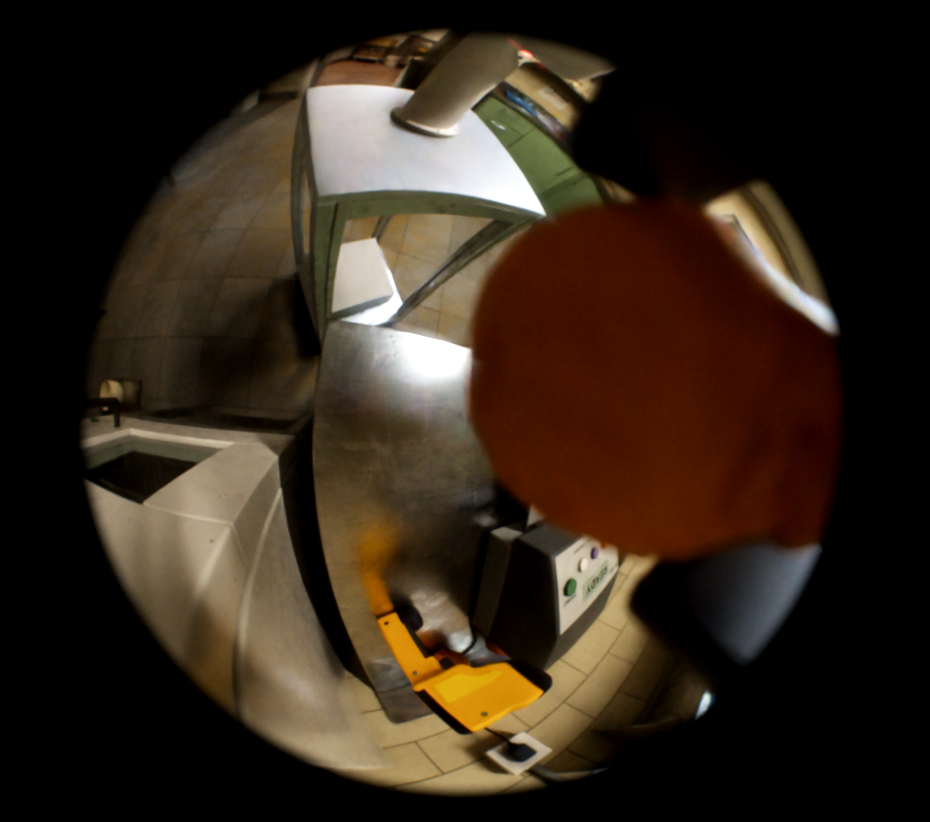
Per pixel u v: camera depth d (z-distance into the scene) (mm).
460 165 187
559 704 136
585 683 176
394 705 141
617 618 366
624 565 628
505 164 235
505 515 288
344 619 161
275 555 127
